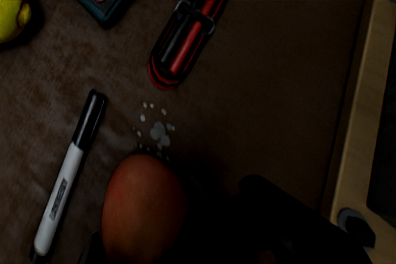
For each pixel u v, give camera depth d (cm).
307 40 20.6
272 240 8.9
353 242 5.5
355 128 16.8
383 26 18.8
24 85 24.5
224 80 20.8
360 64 18.3
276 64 20.4
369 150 16.2
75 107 22.6
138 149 20.2
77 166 19.5
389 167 14.9
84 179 20.2
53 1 27.7
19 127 23.0
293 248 6.3
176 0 24.5
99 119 21.7
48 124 22.5
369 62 18.1
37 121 22.9
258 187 9.3
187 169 18.9
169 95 21.3
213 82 20.9
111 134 21.1
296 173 17.5
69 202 19.8
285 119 18.8
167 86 20.9
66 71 24.1
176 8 22.4
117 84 22.6
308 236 6.2
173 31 23.3
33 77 24.6
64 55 24.8
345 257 5.3
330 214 15.6
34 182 20.9
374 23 19.0
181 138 19.8
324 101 18.7
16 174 21.5
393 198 14.0
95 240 14.1
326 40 20.3
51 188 20.5
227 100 20.1
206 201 10.5
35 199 20.4
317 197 16.7
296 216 7.0
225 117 19.7
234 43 21.7
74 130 21.8
